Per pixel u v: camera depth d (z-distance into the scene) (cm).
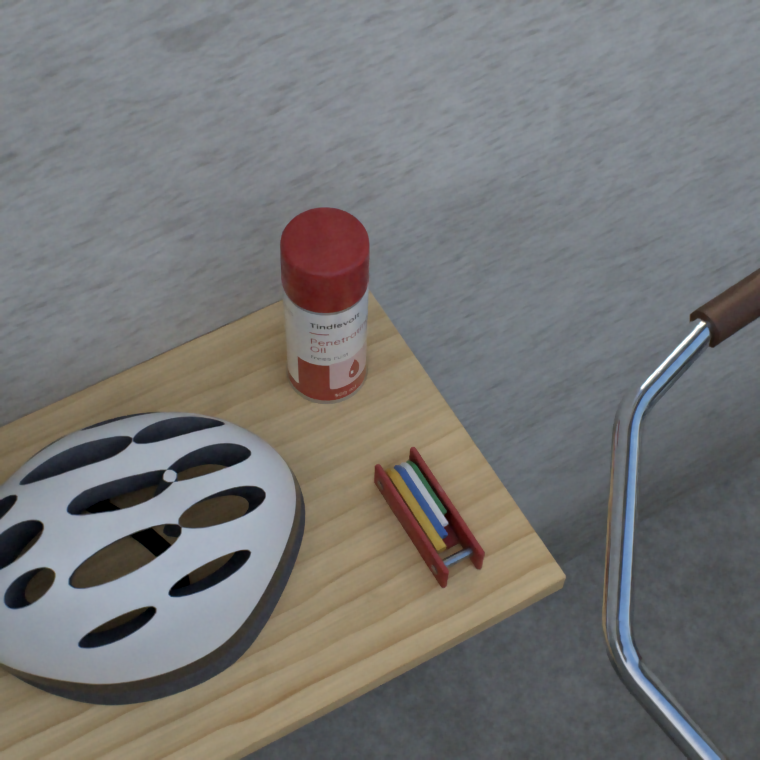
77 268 106.1
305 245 104.6
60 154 95.8
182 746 103.2
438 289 136.0
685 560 222.8
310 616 108.6
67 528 96.9
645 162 137.3
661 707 95.3
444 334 143.6
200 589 99.7
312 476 114.7
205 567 110.5
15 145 92.9
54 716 104.1
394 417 117.6
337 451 115.9
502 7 107.7
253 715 104.5
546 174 129.8
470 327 145.3
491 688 211.8
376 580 110.2
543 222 136.3
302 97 104.1
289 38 98.5
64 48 88.5
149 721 104.1
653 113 131.0
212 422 106.0
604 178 135.7
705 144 140.7
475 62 111.4
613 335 164.8
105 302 111.1
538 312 150.5
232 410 117.7
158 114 97.7
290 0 95.6
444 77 110.9
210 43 94.9
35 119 92.0
